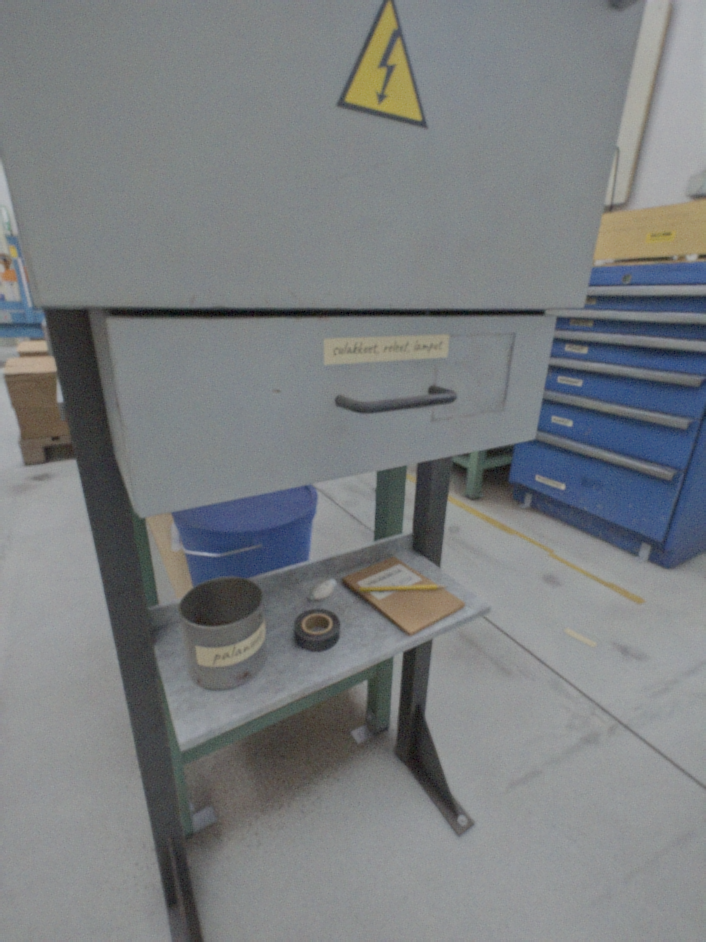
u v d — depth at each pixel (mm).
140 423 311
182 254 286
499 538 1827
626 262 1757
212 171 280
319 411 378
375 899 735
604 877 771
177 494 340
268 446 365
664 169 1907
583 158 428
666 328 1465
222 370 327
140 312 471
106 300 274
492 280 420
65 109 239
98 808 855
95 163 251
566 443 1795
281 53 279
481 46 343
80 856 784
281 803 866
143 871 765
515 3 346
